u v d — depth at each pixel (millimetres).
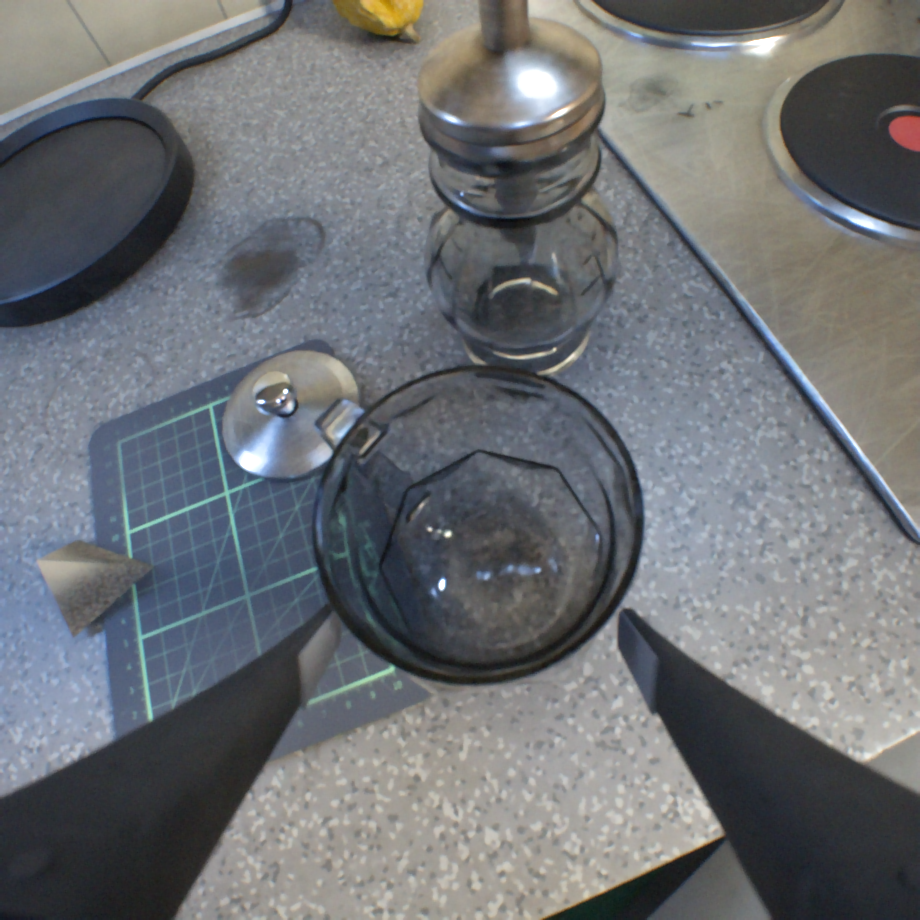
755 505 229
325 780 206
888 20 338
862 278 260
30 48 392
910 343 243
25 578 255
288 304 303
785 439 239
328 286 305
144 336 307
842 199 273
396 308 293
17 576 256
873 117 292
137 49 422
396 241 312
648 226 296
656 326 270
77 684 232
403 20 371
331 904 189
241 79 399
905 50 324
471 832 194
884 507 222
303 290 306
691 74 334
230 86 397
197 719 95
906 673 197
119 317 316
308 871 194
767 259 271
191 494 258
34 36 387
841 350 246
